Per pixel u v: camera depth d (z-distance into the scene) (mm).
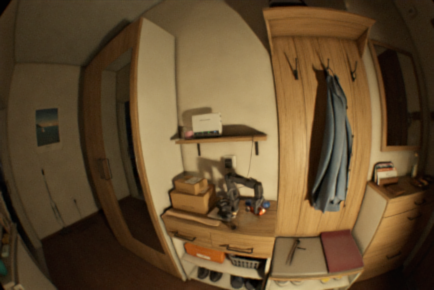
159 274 958
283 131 781
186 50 906
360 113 582
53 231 932
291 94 724
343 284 435
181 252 895
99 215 1822
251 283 800
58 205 1163
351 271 407
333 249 600
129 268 950
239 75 822
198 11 803
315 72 644
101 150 889
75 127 1579
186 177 947
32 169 806
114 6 691
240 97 848
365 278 419
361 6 336
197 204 810
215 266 800
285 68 703
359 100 569
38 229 673
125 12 855
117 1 643
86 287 499
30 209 643
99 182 1020
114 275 798
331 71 604
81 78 1536
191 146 1031
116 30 1093
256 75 788
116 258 1035
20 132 597
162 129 869
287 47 666
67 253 775
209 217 770
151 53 712
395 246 323
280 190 847
